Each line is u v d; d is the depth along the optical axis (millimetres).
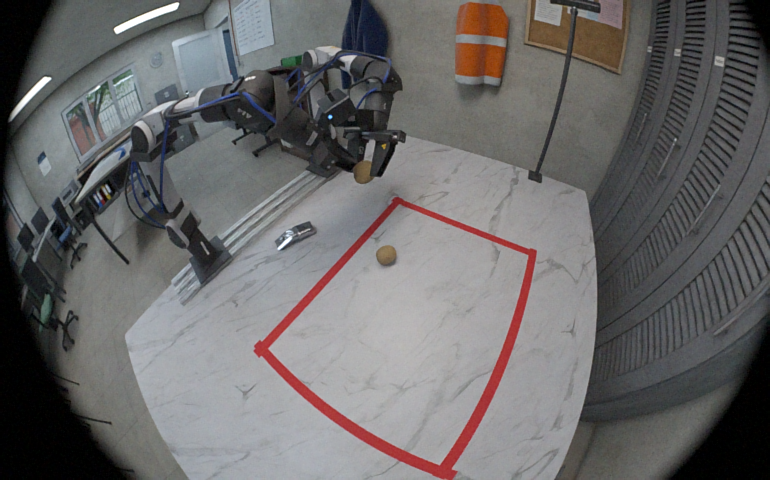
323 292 461
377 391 297
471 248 553
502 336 367
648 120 539
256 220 609
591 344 299
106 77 1206
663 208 392
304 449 187
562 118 1066
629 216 620
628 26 510
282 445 183
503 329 379
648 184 521
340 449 199
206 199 1868
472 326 393
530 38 912
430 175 809
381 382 312
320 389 292
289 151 2501
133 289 890
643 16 415
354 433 228
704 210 178
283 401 259
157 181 285
